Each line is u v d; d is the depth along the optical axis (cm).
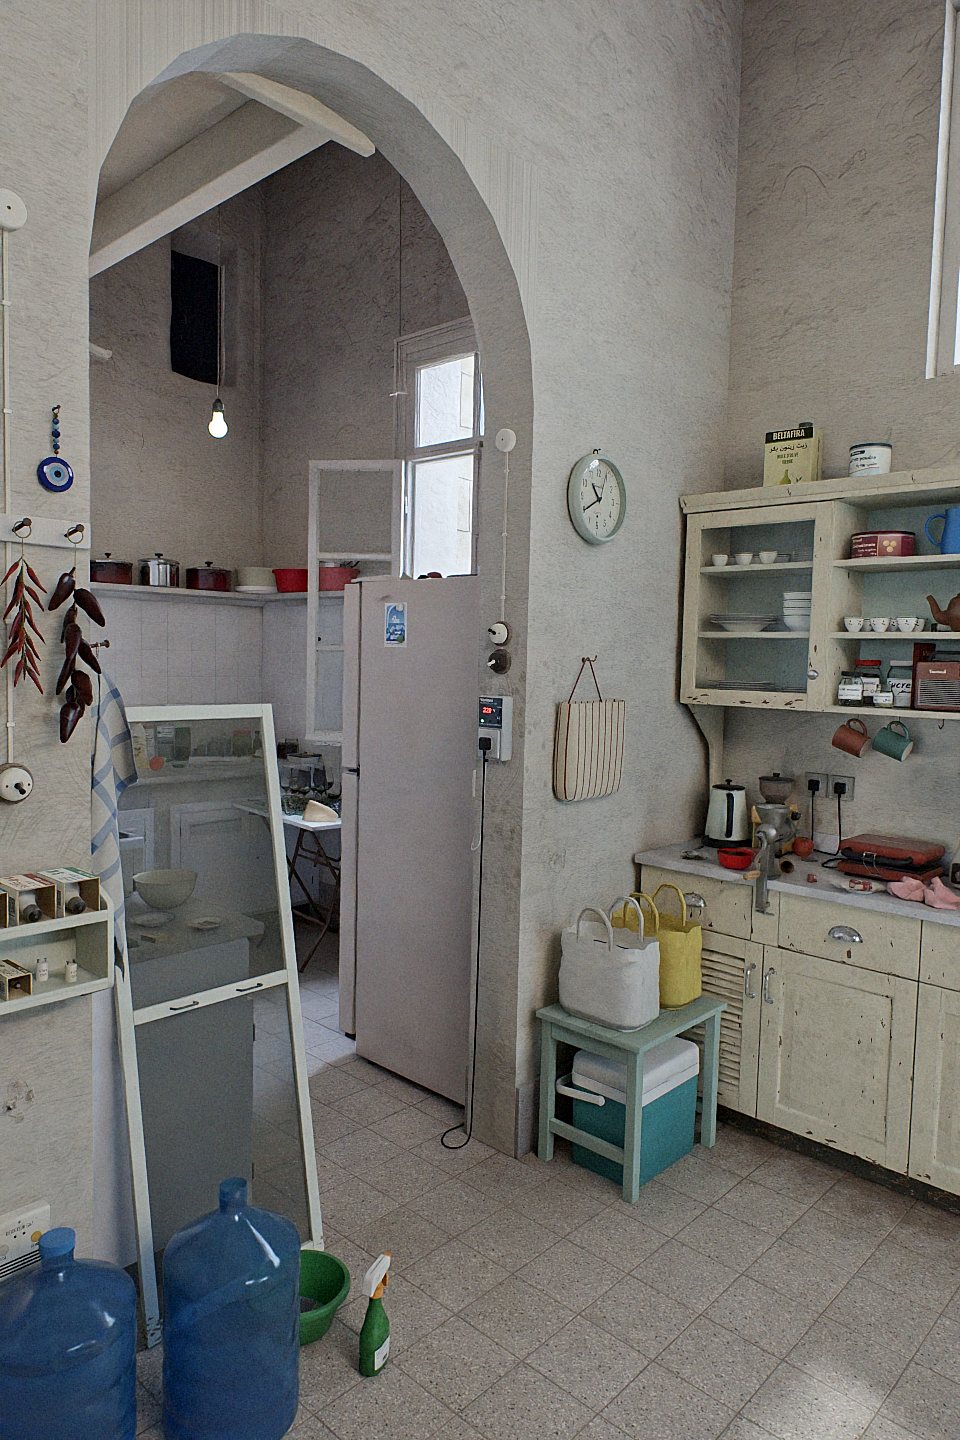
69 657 172.7
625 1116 268.6
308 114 236.4
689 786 355.3
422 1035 330.4
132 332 501.8
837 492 296.9
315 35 213.0
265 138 270.7
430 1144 298.6
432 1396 197.4
